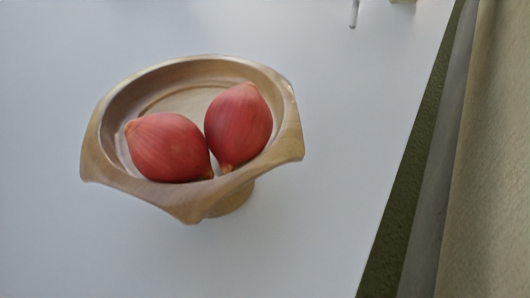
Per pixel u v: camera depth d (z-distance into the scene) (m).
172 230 0.432
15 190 0.479
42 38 0.763
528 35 0.673
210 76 0.466
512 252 0.432
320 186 0.475
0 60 0.705
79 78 0.657
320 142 0.532
